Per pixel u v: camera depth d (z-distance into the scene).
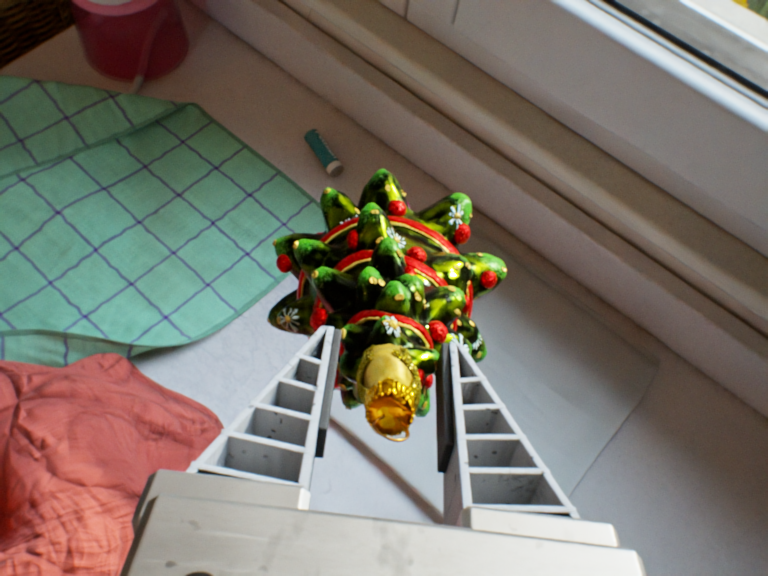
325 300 0.194
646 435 0.518
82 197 0.546
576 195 0.534
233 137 0.607
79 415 0.382
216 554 0.086
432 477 0.475
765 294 0.444
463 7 0.455
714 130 0.394
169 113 0.599
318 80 0.624
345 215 0.235
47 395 0.386
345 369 0.167
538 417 0.503
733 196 0.416
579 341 0.536
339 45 0.592
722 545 0.485
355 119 0.628
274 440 0.142
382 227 0.213
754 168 0.394
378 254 0.192
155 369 0.504
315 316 0.186
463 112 0.509
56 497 0.350
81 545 0.334
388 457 0.479
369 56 0.586
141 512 0.110
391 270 0.190
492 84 0.506
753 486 0.508
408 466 0.477
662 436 0.519
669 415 0.527
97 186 0.557
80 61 0.632
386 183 0.241
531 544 0.094
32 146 0.565
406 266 0.196
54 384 0.394
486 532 0.095
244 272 0.545
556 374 0.521
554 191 0.548
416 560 0.089
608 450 0.509
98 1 0.554
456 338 0.192
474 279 0.243
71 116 0.580
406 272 0.194
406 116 0.573
